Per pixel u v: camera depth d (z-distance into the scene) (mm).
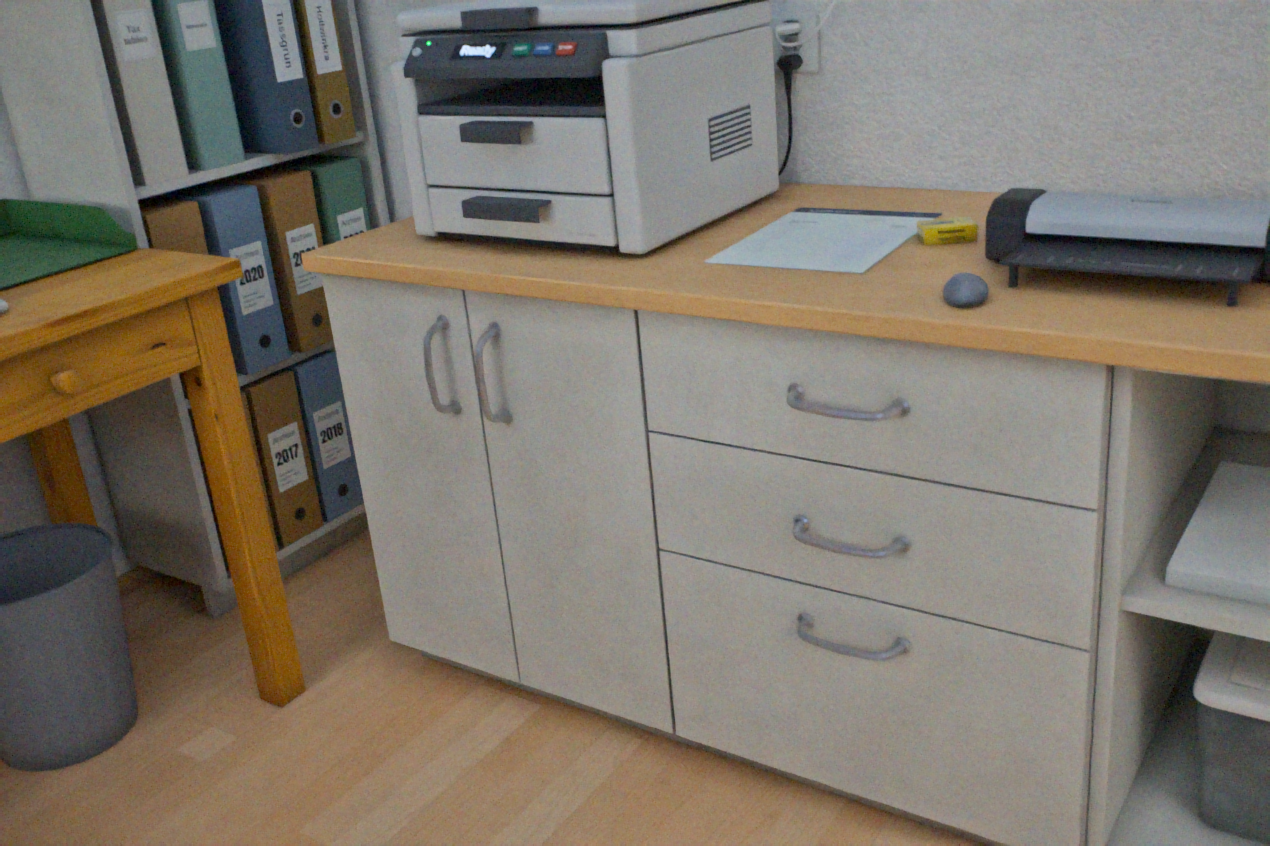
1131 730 1500
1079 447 1266
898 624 1470
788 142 1917
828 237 1617
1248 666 1427
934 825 1633
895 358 1347
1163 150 1658
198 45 2074
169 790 1849
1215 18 1568
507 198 1669
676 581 1646
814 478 1463
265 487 2332
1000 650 1404
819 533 1487
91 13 1898
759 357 1445
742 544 1560
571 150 1590
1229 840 1451
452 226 1753
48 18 1937
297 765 1879
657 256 1608
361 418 1890
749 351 1450
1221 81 1590
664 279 1504
